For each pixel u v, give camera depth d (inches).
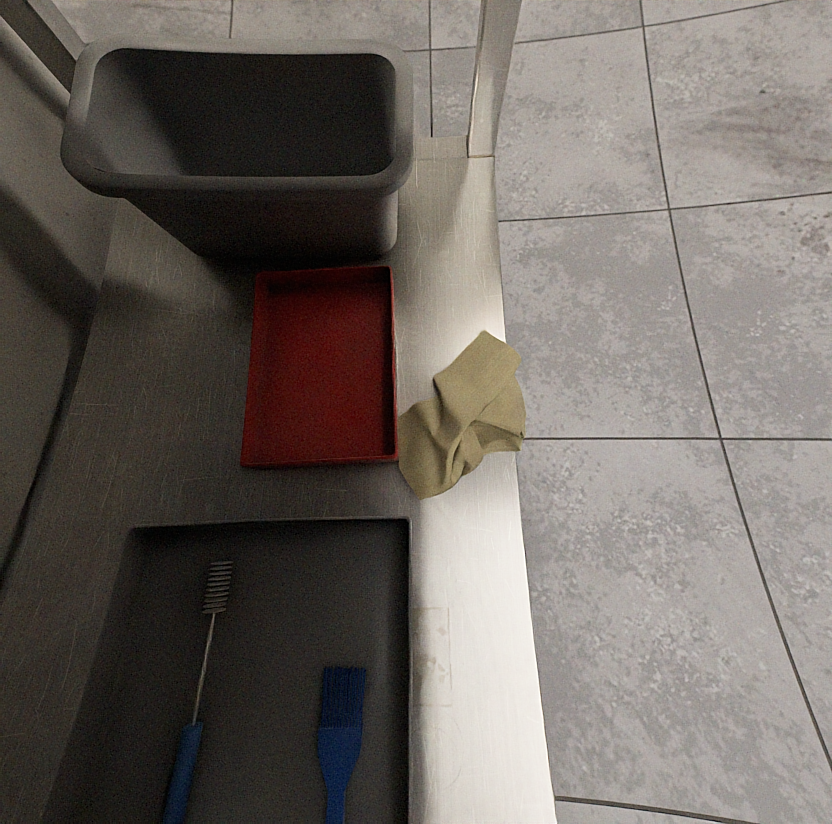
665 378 29.07
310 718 17.19
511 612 18.04
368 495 19.71
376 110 21.49
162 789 16.88
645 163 34.52
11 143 21.37
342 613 18.18
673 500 26.66
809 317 29.99
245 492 20.00
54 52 21.40
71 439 21.16
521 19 39.65
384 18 40.46
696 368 29.20
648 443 27.76
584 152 35.16
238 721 17.29
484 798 16.41
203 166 24.37
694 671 24.08
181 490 20.17
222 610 17.97
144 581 18.94
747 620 24.72
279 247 22.64
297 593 18.49
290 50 19.67
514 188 34.46
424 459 20.00
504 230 33.30
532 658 17.54
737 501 26.60
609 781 22.87
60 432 22.67
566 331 30.43
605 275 31.69
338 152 23.68
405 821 16.24
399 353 21.90
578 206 33.65
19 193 21.42
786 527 26.08
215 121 22.43
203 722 17.35
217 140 23.27
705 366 29.22
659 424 28.12
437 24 39.99
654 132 35.35
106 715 17.57
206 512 19.81
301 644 17.92
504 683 17.33
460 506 19.40
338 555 18.87
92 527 19.86
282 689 17.51
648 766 23.01
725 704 23.67
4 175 20.89
